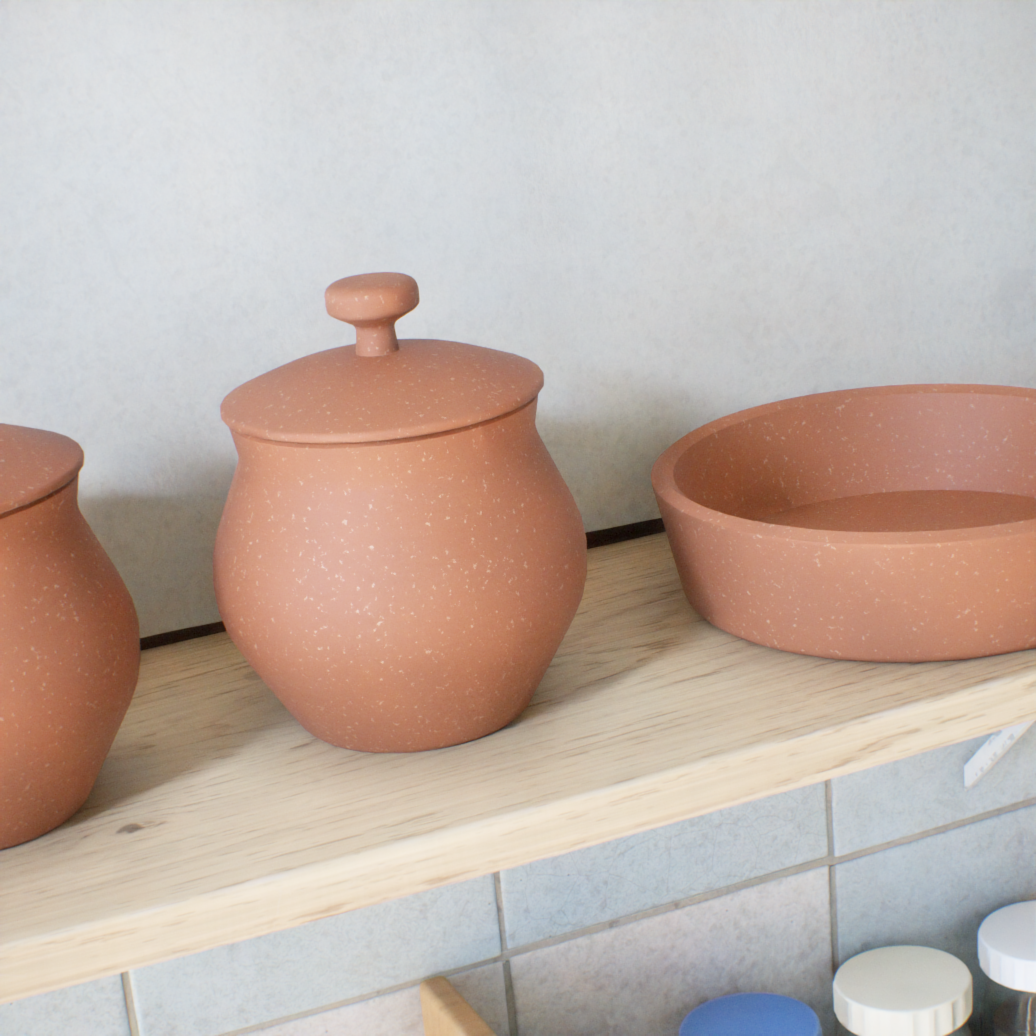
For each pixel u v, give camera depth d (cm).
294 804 73.2
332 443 72.0
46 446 71.5
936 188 96.6
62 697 69.2
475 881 94.6
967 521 90.1
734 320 94.3
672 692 79.1
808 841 100.8
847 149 94.4
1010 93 96.9
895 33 94.0
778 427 93.3
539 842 71.8
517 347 90.7
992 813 104.7
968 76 95.9
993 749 100.6
